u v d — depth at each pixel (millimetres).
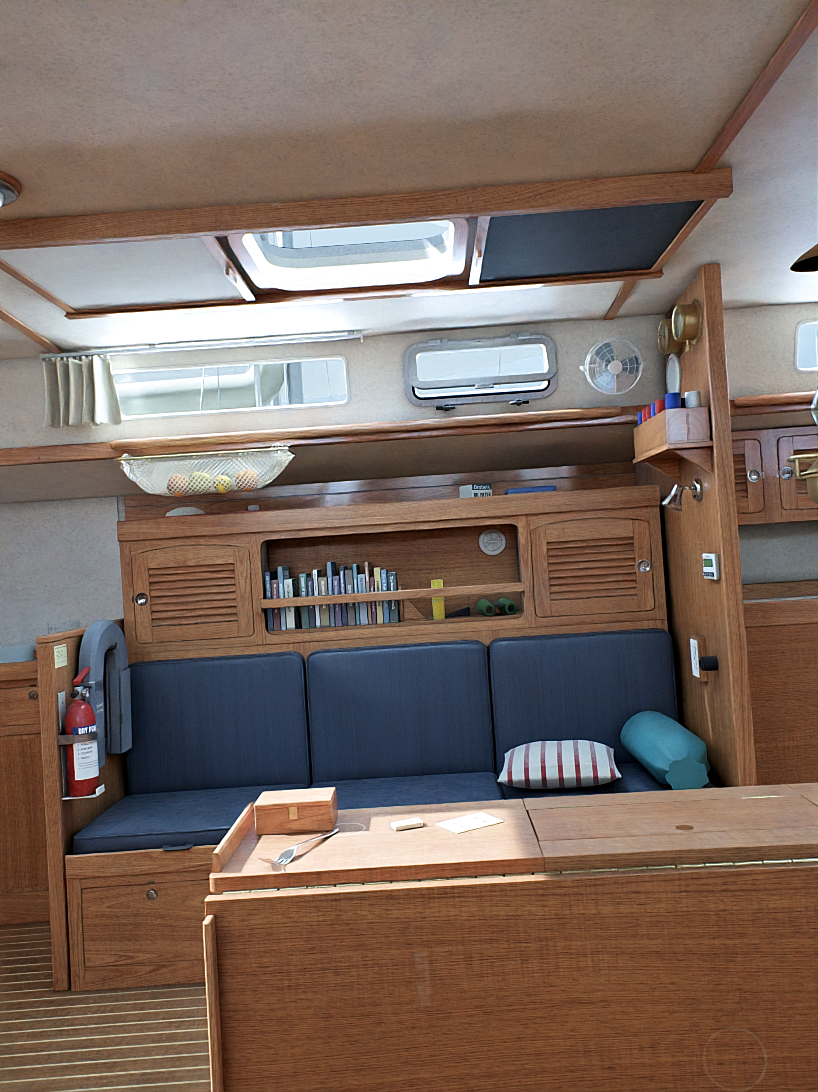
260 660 3122
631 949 1254
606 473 3599
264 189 1926
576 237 2235
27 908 3140
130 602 3209
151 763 3121
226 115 1605
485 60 1482
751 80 1613
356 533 3197
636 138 1806
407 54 1449
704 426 2614
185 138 1680
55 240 2007
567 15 1376
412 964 1260
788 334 3041
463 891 1260
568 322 3030
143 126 1627
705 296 2596
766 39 1486
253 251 2278
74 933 2605
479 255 2256
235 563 3204
